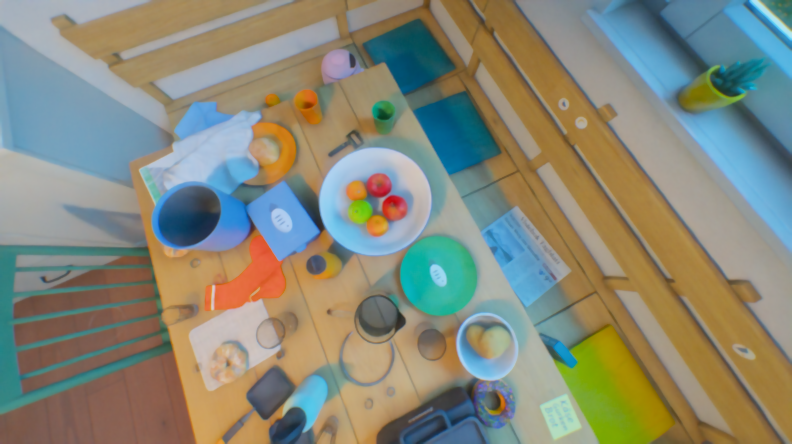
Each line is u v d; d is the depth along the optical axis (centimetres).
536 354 64.9
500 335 58.2
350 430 60.7
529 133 104.1
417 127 80.7
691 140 56.3
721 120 56.6
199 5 86.7
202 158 76.1
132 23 83.2
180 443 122.3
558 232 102.3
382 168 74.3
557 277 96.9
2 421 124.2
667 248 68.4
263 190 75.4
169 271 69.5
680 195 64.9
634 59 60.6
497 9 86.4
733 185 53.2
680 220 67.3
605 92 71.0
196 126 106.6
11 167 68.3
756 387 62.9
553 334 92.6
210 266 69.9
